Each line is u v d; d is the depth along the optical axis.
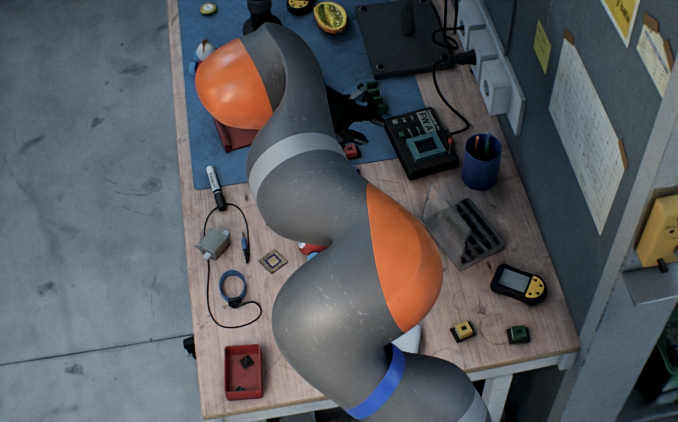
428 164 1.972
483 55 1.943
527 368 1.786
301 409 1.740
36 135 3.162
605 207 1.494
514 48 1.865
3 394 2.544
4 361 2.611
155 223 2.909
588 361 1.728
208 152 2.048
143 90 3.279
